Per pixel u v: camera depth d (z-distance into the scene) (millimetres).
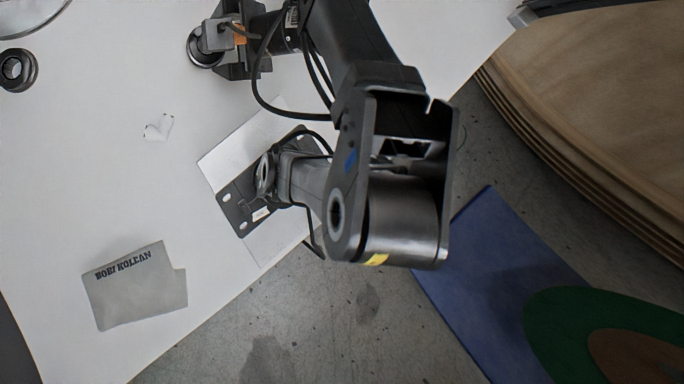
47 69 729
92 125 705
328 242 318
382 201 289
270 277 1393
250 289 1383
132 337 622
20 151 695
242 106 713
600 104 1416
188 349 1333
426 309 1362
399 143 307
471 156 1487
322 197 375
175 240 660
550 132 1388
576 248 1426
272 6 758
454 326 1338
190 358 1325
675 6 1503
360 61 337
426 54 735
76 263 651
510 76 1417
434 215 284
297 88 721
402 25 749
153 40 742
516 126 1468
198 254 655
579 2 672
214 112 710
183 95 718
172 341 620
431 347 1339
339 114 351
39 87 721
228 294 639
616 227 1447
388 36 744
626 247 1436
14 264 649
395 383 1315
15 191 678
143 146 697
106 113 710
